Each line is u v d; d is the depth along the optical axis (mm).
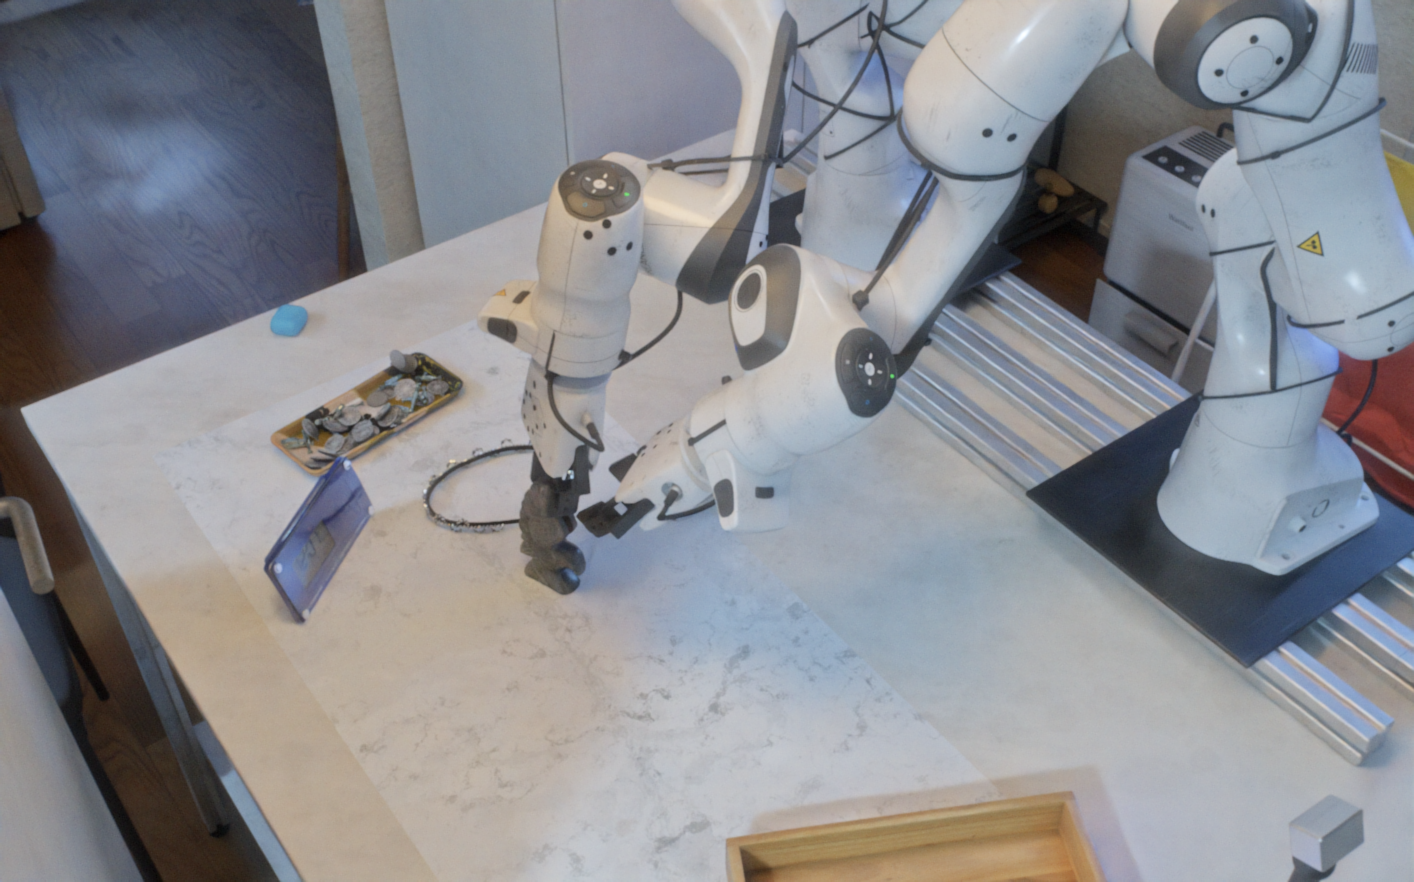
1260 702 1453
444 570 1591
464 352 1857
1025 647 1506
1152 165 2829
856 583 1572
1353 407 2219
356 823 1366
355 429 1740
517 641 1519
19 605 2100
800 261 1246
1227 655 1480
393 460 1716
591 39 2092
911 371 1769
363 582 1580
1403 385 2140
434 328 1894
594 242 1247
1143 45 1104
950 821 1307
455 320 1905
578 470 1402
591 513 1422
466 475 1697
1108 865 1325
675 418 1764
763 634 1522
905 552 1603
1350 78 1152
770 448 1255
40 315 3353
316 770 1409
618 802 1378
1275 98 1171
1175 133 2913
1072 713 1446
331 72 2671
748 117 1314
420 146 2664
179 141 3883
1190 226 2796
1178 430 1669
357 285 1962
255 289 3414
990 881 1303
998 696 1462
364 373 1830
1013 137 1133
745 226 1313
